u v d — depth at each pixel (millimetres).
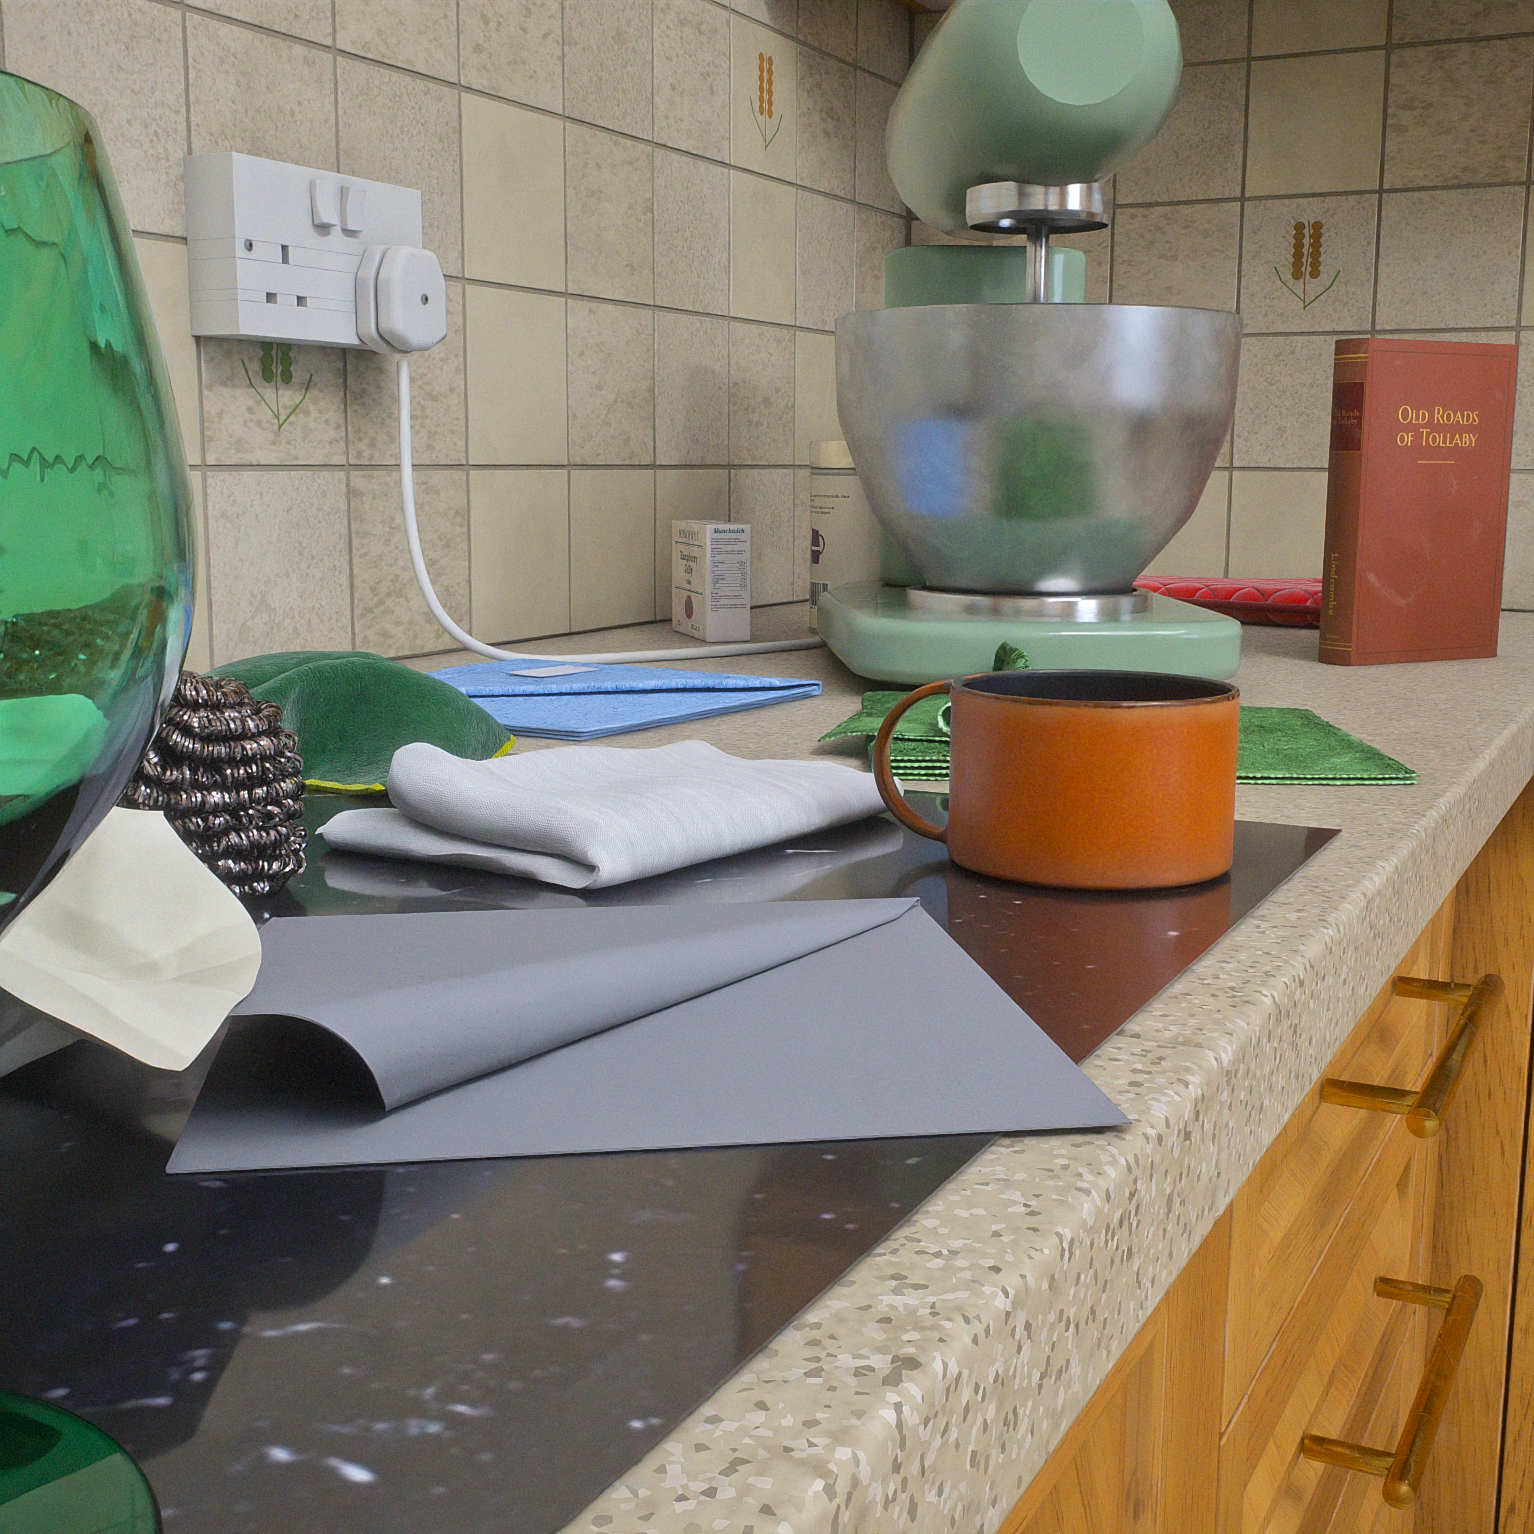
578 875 507
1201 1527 571
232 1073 354
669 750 643
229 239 912
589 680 919
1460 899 1000
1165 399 899
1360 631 1093
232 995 311
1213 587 1386
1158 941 458
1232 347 933
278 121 975
